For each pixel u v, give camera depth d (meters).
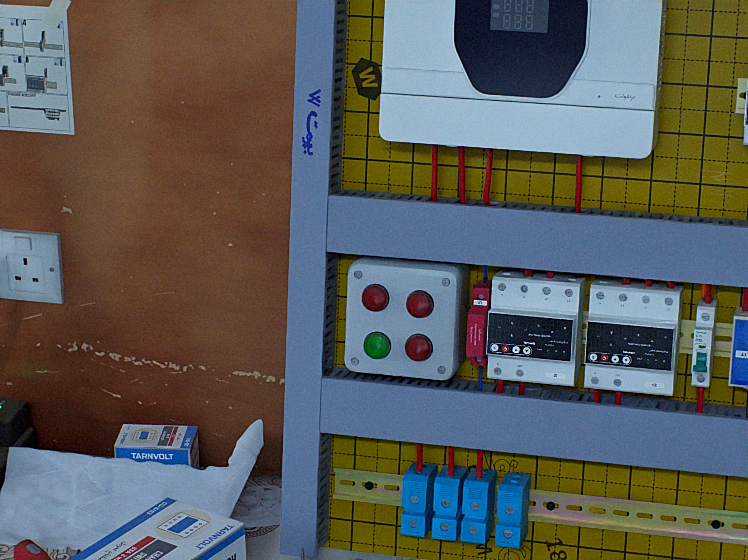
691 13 1.909
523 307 1.951
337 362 2.066
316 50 1.945
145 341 2.259
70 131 2.178
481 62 1.891
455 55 1.902
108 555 1.931
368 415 2.004
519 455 2.036
